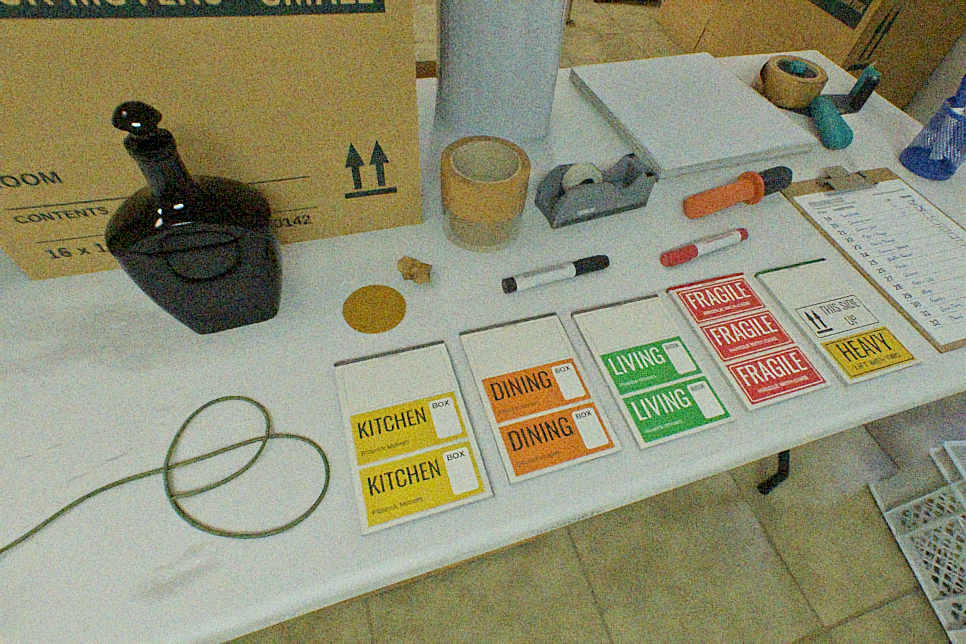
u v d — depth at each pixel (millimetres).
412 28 464
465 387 511
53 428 445
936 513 1275
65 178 468
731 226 708
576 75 894
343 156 541
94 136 449
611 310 582
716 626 1068
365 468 444
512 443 471
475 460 458
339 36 450
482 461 465
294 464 446
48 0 372
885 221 743
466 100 729
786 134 832
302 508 425
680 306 597
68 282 540
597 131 821
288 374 500
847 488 1289
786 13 1828
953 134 778
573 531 1158
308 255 597
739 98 891
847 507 1258
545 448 471
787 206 749
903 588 1155
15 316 509
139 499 417
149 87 433
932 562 1136
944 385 575
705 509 1219
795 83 885
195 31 413
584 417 495
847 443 1369
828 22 1691
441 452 459
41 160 451
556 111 846
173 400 471
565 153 775
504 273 611
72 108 428
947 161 856
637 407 507
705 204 688
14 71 398
